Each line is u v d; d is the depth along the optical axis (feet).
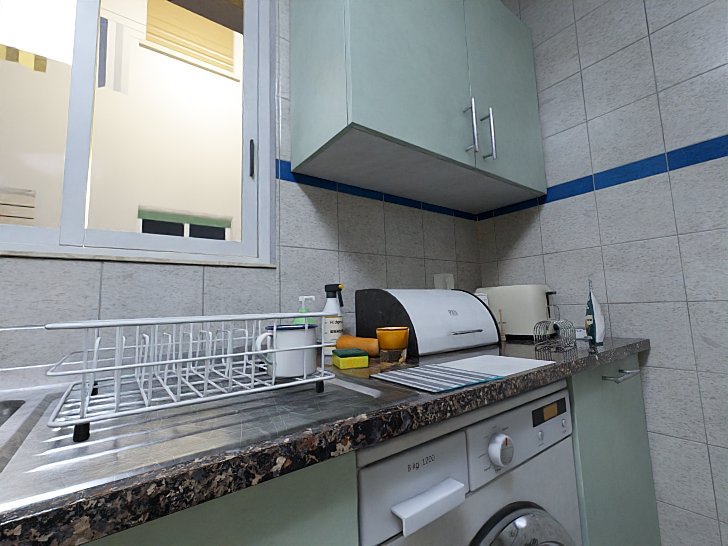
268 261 3.286
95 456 1.049
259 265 3.058
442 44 3.319
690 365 3.254
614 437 2.909
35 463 1.017
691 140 3.316
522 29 4.462
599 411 2.783
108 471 0.891
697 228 3.255
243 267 2.989
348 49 2.591
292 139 3.358
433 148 3.051
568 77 4.265
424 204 4.540
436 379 1.871
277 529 1.129
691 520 3.204
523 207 4.661
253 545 1.078
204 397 1.396
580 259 4.062
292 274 3.265
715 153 3.178
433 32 3.251
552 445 2.341
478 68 3.678
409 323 2.809
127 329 2.437
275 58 3.420
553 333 3.840
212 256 2.981
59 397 1.841
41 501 0.780
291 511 1.164
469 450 1.792
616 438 2.933
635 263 3.631
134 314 2.472
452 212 4.890
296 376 1.749
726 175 3.114
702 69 3.274
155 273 2.581
